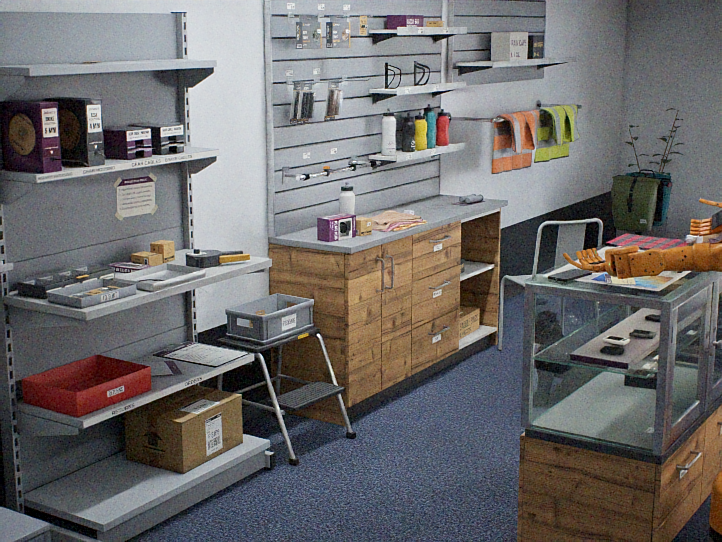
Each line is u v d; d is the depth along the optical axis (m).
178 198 4.584
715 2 8.440
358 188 5.731
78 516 3.879
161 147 4.220
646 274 3.390
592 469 3.714
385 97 5.722
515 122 6.495
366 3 5.595
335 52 5.415
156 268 4.176
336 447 4.885
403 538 4.020
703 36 8.534
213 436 4.373
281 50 5.051
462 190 6.788
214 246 4.865
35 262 3.984
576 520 3.782
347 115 5.567
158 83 4.407
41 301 3.764
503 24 6.922
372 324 5.199
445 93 6.466
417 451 4.839
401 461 4.729
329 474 4.592
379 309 5.237
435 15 6.195
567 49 7.901
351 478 4.552
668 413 3.593
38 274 4.002
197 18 4.604
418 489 4.444
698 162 8.729
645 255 3.385
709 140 8.652
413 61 6.051
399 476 4.572
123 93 4.253
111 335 4.348
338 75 5.460
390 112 5.732
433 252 5.622
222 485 4.393
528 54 6.914
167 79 4.448
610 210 9.024
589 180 8.555
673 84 8.724
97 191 4.198
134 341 4.462
